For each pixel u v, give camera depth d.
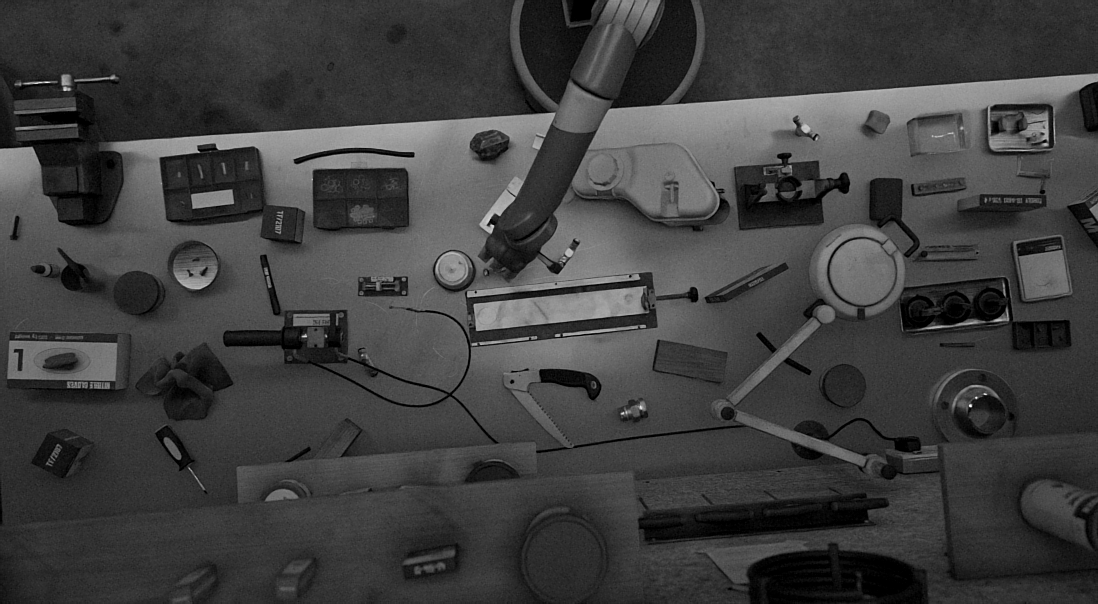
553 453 2.111
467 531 1.168
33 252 2.080
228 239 2.098
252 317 2.094
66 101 1.939
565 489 1.174
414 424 2.100
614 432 2.118
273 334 1.932
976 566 1.192
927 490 1.735
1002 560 1.194
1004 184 2.175
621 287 2.119
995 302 2.110
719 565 1.330
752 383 1.761
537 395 2.114
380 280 2.102
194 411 2.078
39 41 2.986
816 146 2.160
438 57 3.036
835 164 2.160
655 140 2.145
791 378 2.139
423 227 2.116
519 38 2.784
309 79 3.016
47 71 2.983
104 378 2.010
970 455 1.197
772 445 2.132
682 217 1.972
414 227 2.116
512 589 1.167
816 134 2.096
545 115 2.137
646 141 2.144
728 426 2.124
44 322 2.075
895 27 3.101
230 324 2.091
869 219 2.159
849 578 1.124
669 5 2.805
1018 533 1.196
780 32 3.085
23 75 2.688
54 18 2.990
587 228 2.132
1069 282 2.155
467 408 2.106
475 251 2.119
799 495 1.771
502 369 2.113
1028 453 1.200
